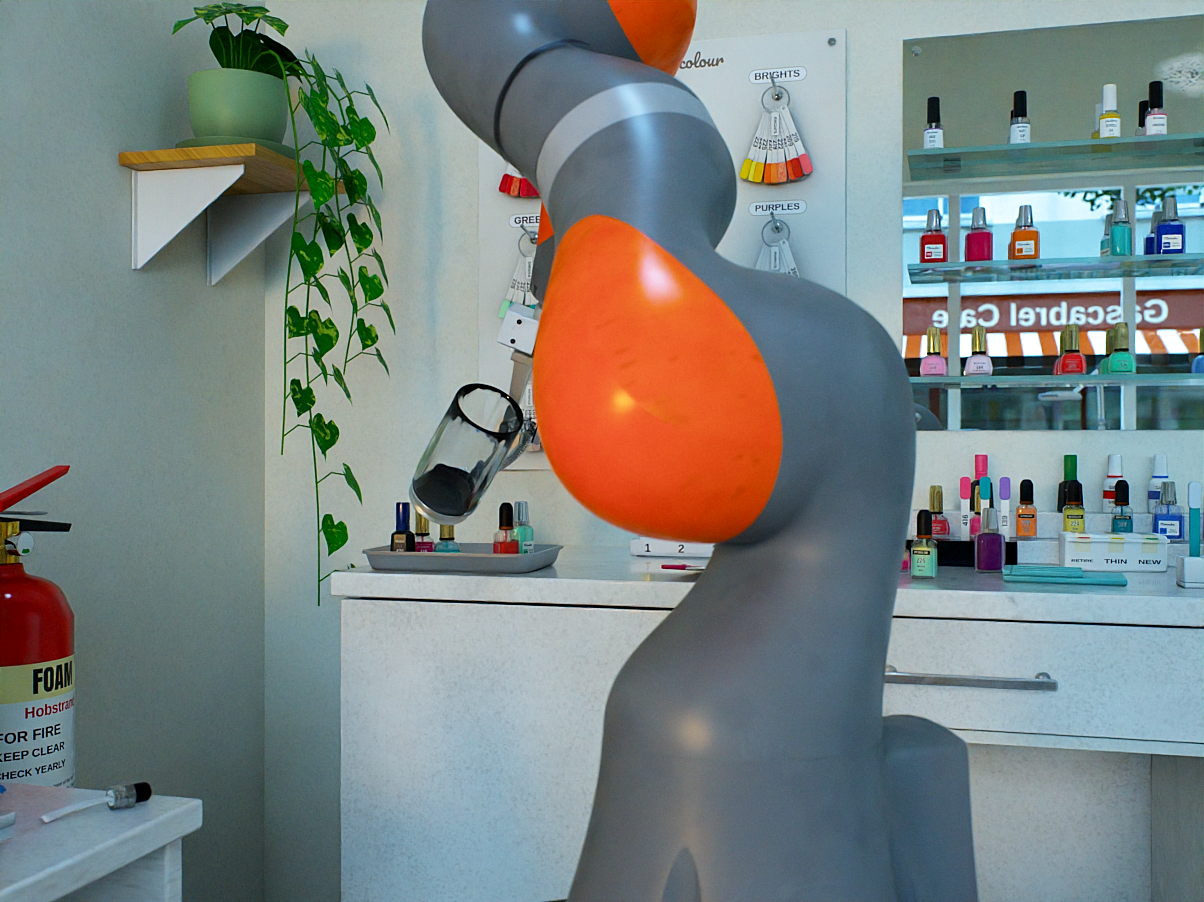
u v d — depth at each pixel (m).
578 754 1.450
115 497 1.704
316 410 2.049
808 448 0.689
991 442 1.768
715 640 0.720
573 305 0.711
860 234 1.817
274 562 2.069
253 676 2.040
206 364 1.912
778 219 1.810
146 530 1.770
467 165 1.979
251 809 2.034
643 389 0.664
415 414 2.002
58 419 1.596
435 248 1.993
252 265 2.037
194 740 1.882
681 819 0.687
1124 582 1.362
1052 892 1.728
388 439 2.014
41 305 1.566
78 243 1.632
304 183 1.825
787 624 0.711
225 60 1.782
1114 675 1.296
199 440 1.894
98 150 1.670
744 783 0.680
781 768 0.681
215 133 1.747
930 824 0.756
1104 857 1.710
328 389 2.043
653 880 0.687
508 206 1.940
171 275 1.826
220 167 1.708
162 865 1.005
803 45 1.820
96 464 1.667
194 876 1.882
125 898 1.014
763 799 0.679
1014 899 1.741
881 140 1.809
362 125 1.779
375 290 1.810
